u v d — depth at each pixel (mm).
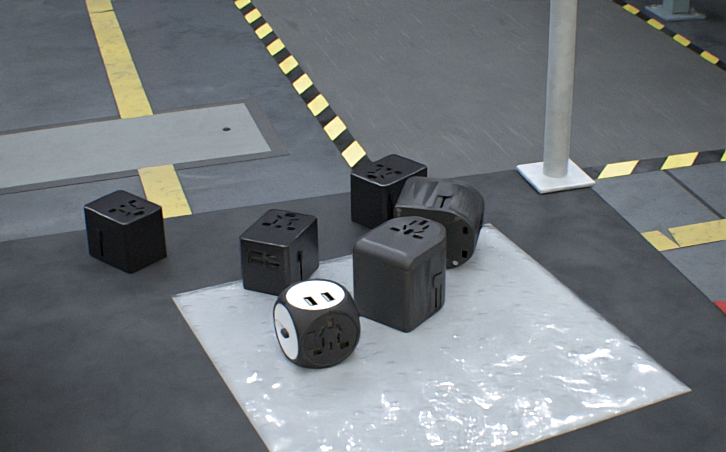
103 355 922
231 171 1703
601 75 2021
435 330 951
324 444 822
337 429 837
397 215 1021
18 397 871
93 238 1053
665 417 841
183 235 1099
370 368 905
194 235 1099
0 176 1698
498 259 1052
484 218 1122
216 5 2423
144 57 2147
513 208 1140
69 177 1690
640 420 839
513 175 1205
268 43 2194
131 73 2070
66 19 2370
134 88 2003
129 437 829
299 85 1997
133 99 1958
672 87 1971
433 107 1894
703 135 1790
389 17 2313
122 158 1746
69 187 1664
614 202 1601
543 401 863
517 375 893
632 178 1668
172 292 1008
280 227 1005
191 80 2034
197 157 1744
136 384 888
